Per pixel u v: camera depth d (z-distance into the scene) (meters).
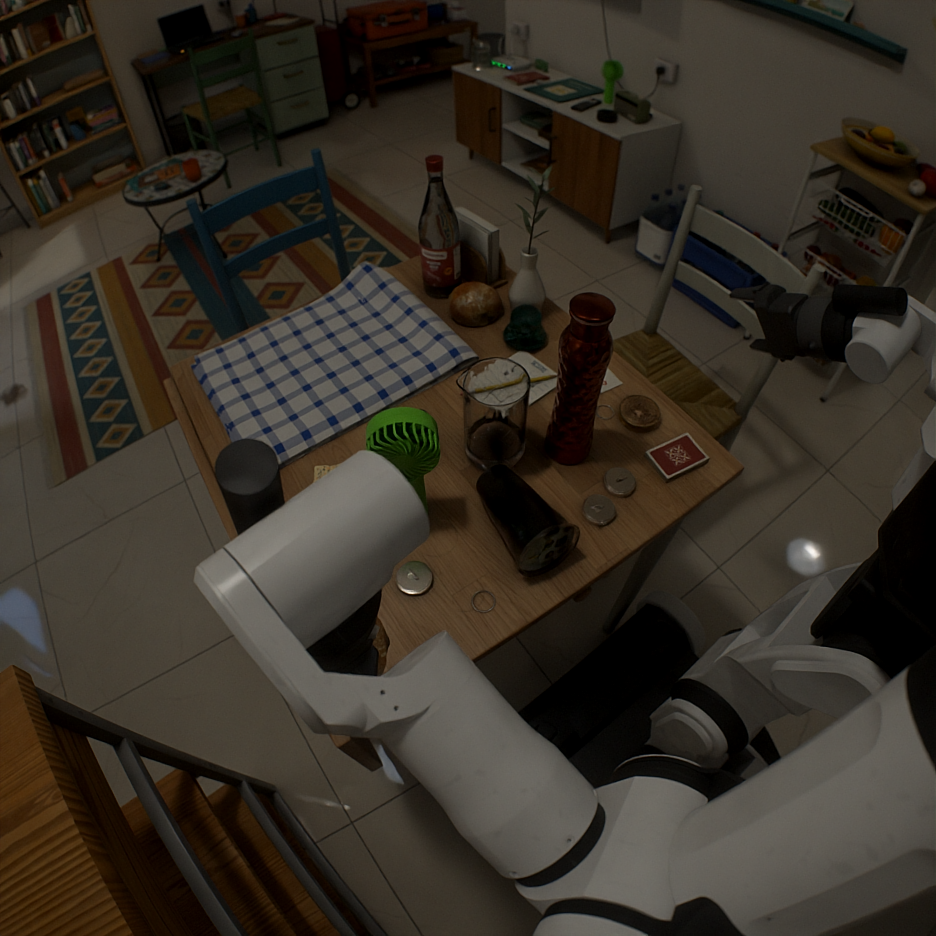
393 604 0.777
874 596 0.403
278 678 0.258
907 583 0.327
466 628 0.751
